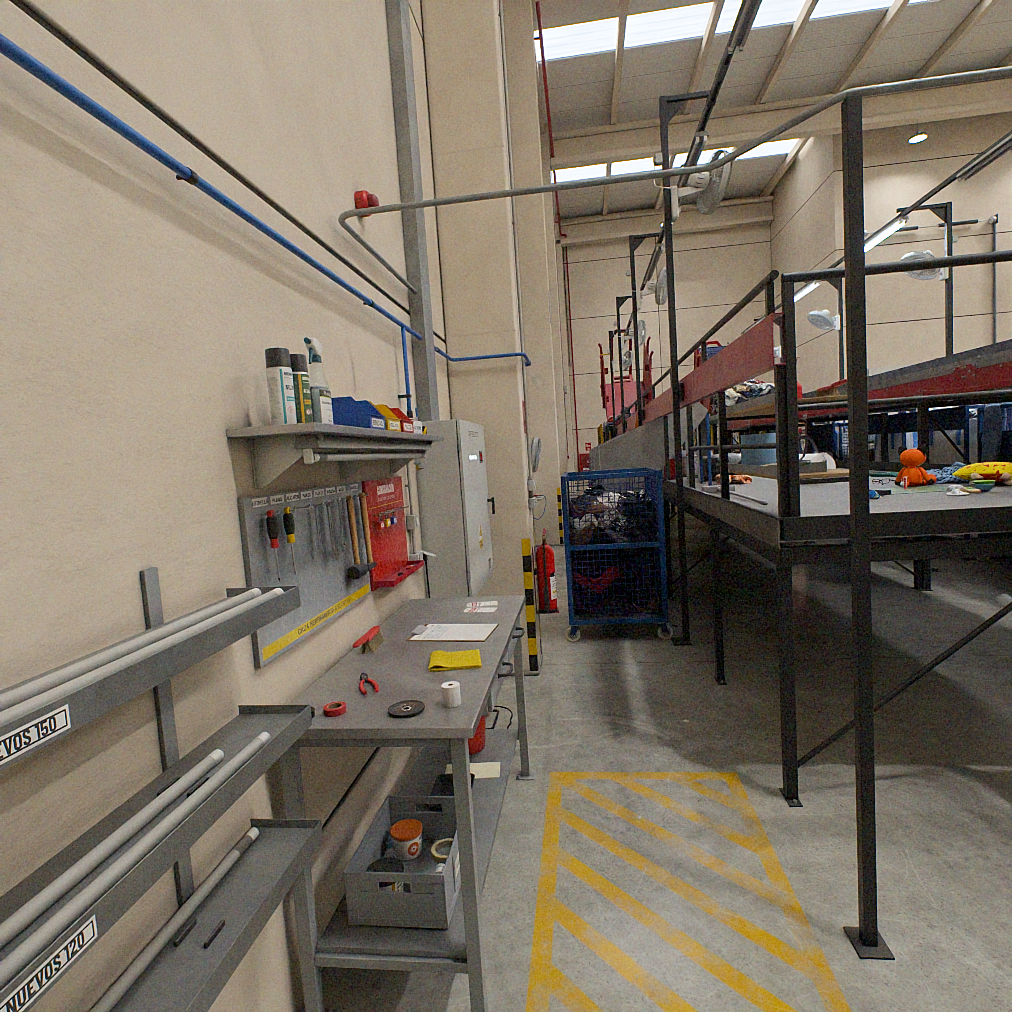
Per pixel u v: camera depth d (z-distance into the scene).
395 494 2.868
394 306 3.084
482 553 3.730
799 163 18.035
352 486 2.342
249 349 1.693
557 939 1.976
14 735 0.735
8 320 0.977
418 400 3.394
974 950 1.829
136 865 0.917
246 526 1.596
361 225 2.662
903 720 3.307
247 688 1.590
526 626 4.330
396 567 2.822
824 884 2.139
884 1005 1.673
